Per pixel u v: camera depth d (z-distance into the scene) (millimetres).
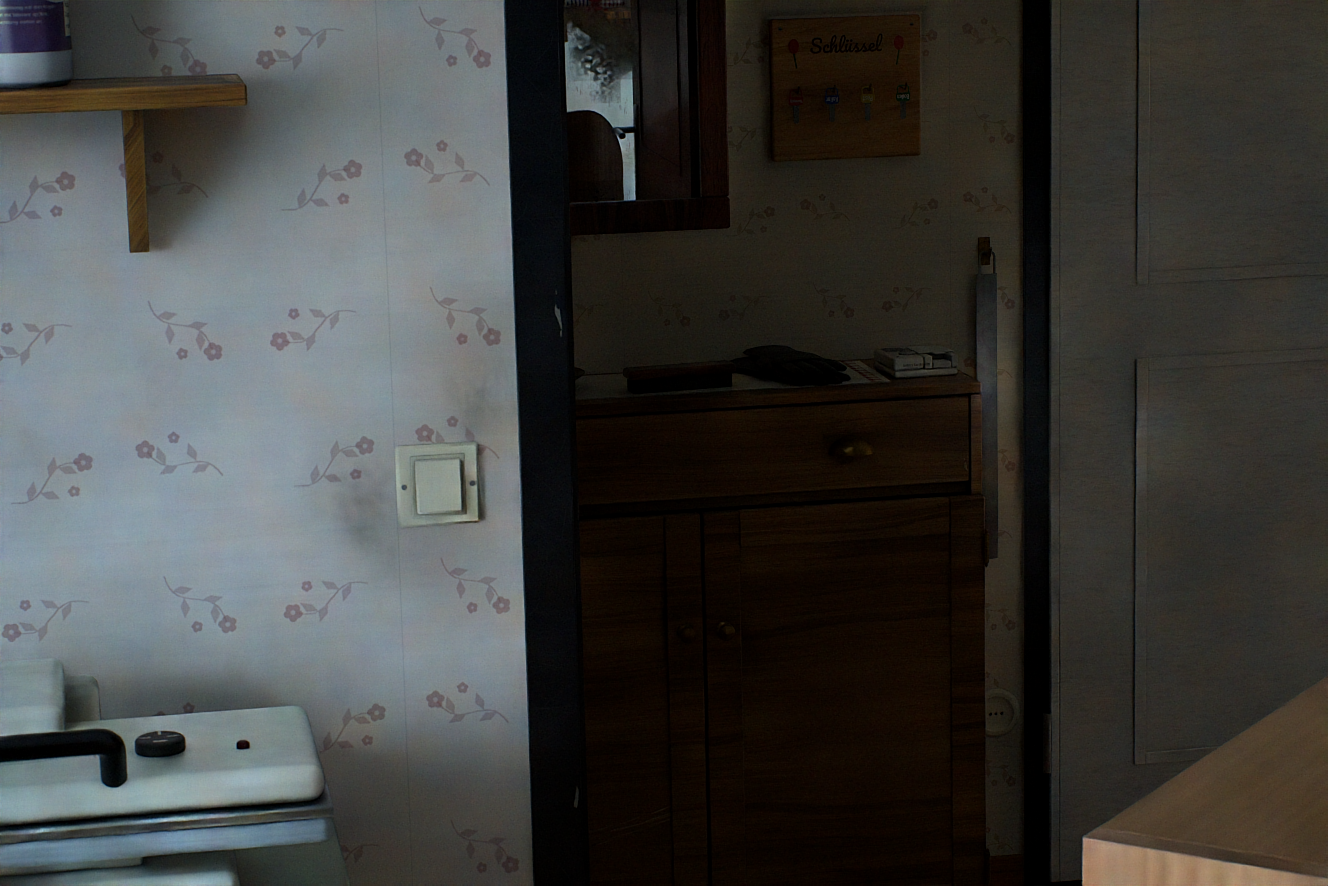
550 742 2963
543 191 2862
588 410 4445
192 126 2801
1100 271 4813
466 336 2885
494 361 2895
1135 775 4984
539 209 2865
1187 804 1874
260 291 2840
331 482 2886
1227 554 4943
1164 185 4807
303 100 2815
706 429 4484
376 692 2932
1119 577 4915
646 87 4635
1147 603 4932
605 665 4503
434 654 2936
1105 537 4897
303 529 2889
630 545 4473
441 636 2934
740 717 4554
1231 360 4878
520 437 2902
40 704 2592
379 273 2858
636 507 4508
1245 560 4951
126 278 2815
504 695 2957
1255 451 4919
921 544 4563
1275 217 4852
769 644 4546
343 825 2951
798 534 4519
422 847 2970
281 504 2881
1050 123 4755
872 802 4624
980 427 4565
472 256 2872
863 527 4537
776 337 4758
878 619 4572
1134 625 4932
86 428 2833
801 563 4532
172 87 2654
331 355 2864
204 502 2867
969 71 4738
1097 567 4904
